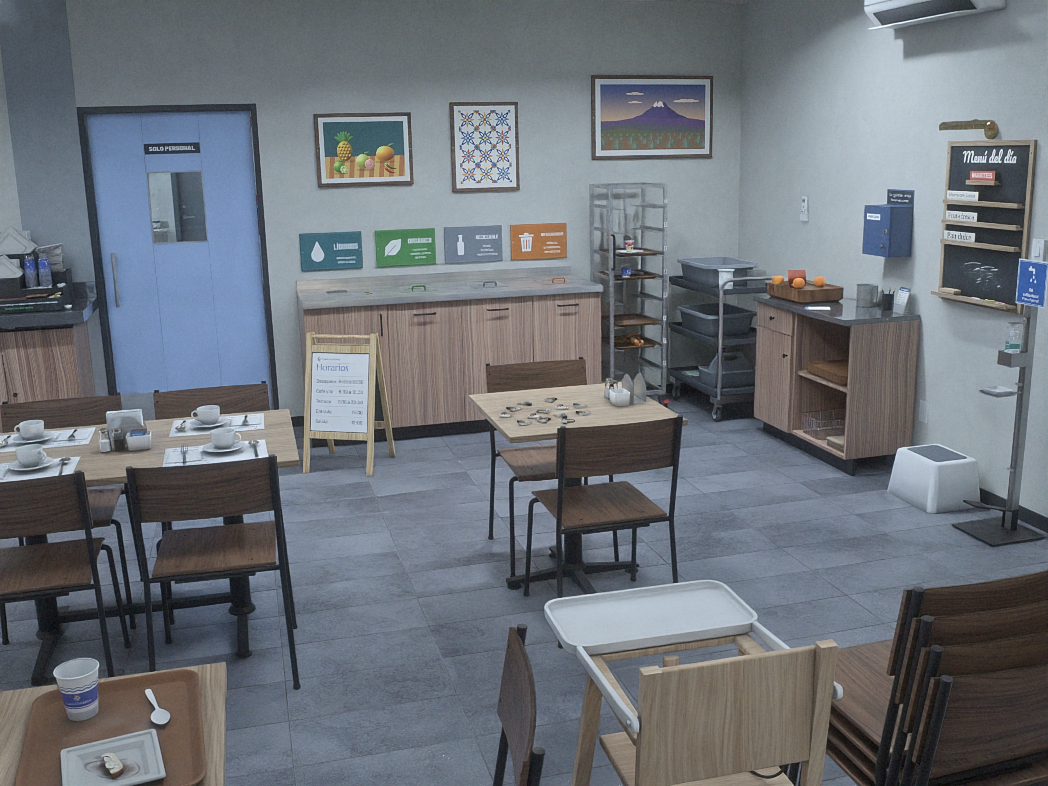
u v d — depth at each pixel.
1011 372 4.755
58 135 5.968
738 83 7.068
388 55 6.390
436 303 6.184
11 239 5.881
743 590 4.087
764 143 6.839
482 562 4.431
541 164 6.814
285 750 3.038
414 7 6.368
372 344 5.641
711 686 1.733
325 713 3.241
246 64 6.173
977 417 5.013
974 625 1.841
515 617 3.896
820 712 1.791
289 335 6.607
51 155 5.982
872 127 5.649
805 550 4.477
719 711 1.749
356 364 5.667
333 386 5.697
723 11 6.924
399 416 6.276
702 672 1.722
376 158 6.487
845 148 5.923
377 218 6.597
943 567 4.254
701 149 7.075
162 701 1.888
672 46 6.880
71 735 1.776
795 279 5.903
